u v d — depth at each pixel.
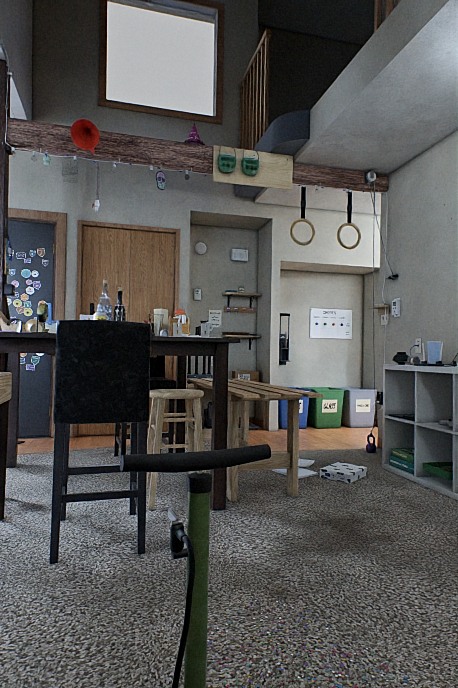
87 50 4.614
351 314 5.840
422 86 2.849
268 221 5.195
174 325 2.506
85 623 1.447
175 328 2.508
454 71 2.703
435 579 1.775
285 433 4.919
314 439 4.604
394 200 4.105
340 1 5.625
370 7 5.716
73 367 1.899
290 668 1.259
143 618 1.476
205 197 4.890
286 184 3.932
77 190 4.569
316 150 3.732
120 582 1.700
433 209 3.609
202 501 0.769
